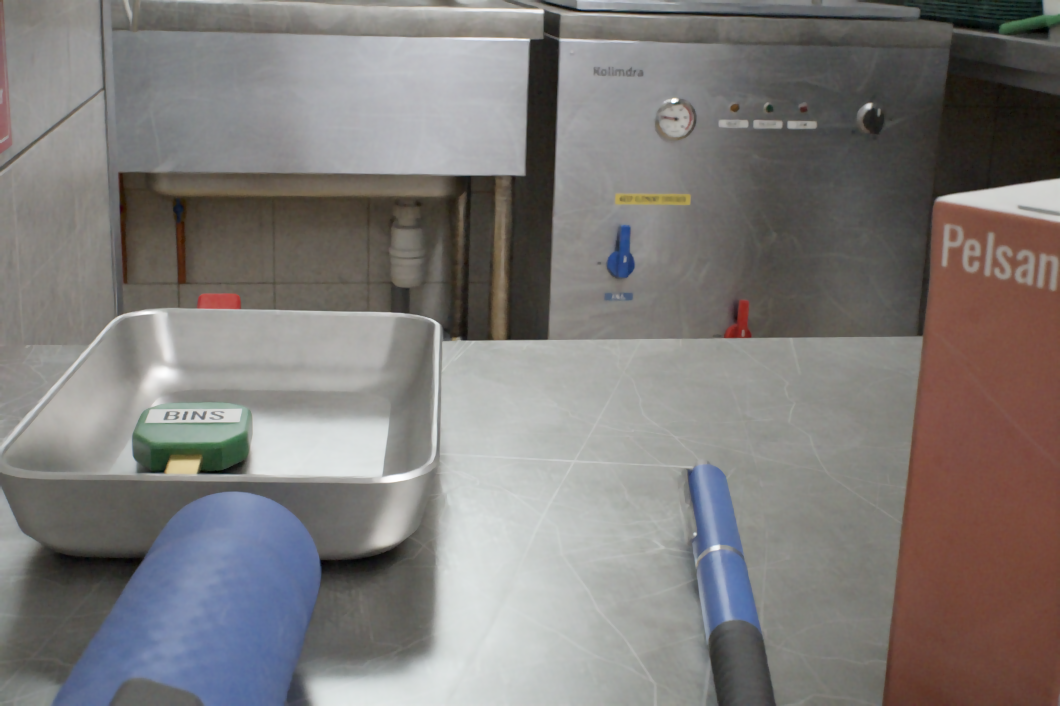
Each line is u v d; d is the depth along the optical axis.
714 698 0.242
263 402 0.380
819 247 2.444
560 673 0.249
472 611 0.271
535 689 0.243
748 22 2.318
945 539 0.213
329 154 2.252
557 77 2.299
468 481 0.336
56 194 0.839
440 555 0.295
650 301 2.423
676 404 0.399
